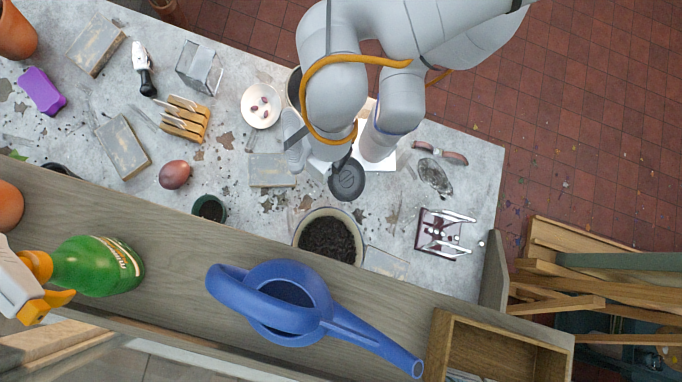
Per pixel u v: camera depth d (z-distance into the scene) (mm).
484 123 1995
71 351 579
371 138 781
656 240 2070
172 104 848
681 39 2281
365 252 893
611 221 2040
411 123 639
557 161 2035
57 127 827
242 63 912
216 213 819
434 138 966
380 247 907
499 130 2004
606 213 2042
